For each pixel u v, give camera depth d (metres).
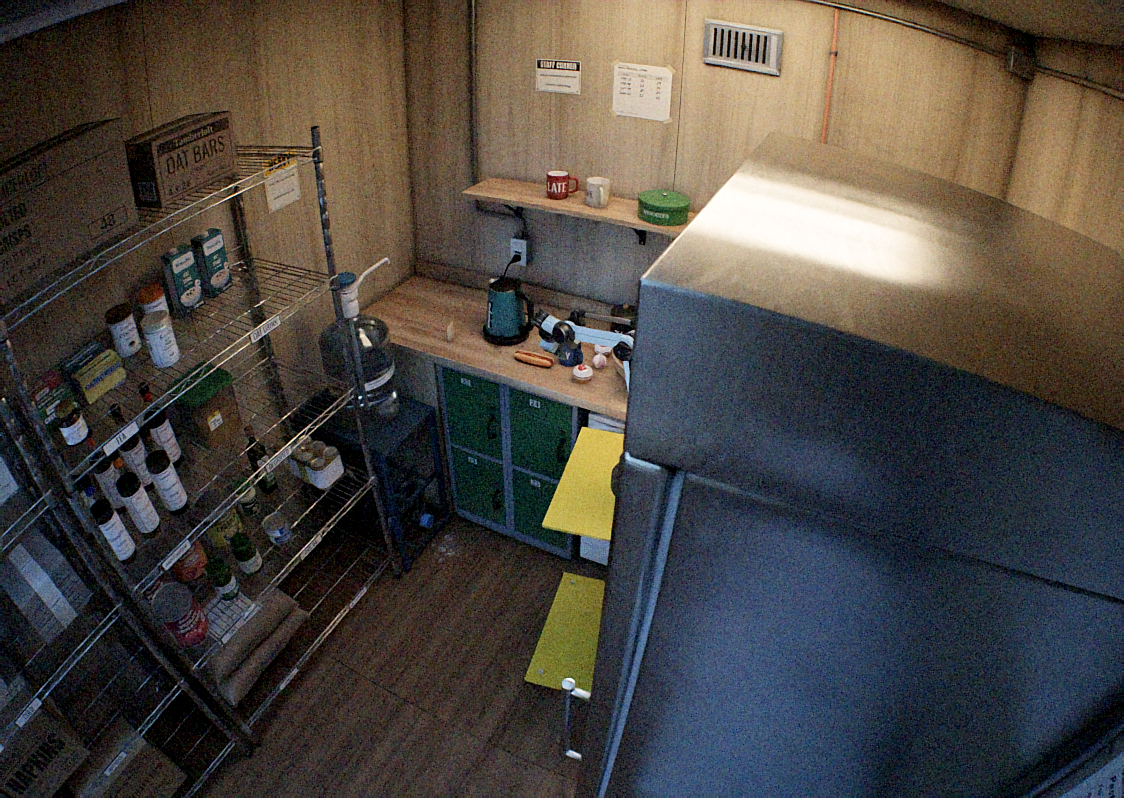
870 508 0.480
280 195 1.987
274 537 1.939
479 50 2.159
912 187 0.771
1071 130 0.996
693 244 0.527
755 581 0.584
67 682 1.449
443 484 2.733
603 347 2.331
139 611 1.780
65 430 1.097
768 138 0.907
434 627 2.417
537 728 2.071
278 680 2.137
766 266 0.498
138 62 1.252
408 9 2.161
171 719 1.893
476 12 2.067
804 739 0.705
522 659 2.315
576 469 1.929
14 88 0.912
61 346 1.333
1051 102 1.127
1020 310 0.475
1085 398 0.362
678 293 0.460
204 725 1.907
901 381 0.411
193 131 1.215
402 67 2.317
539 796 1.845
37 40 0.909
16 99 0.933
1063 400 0.359
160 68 1.333
